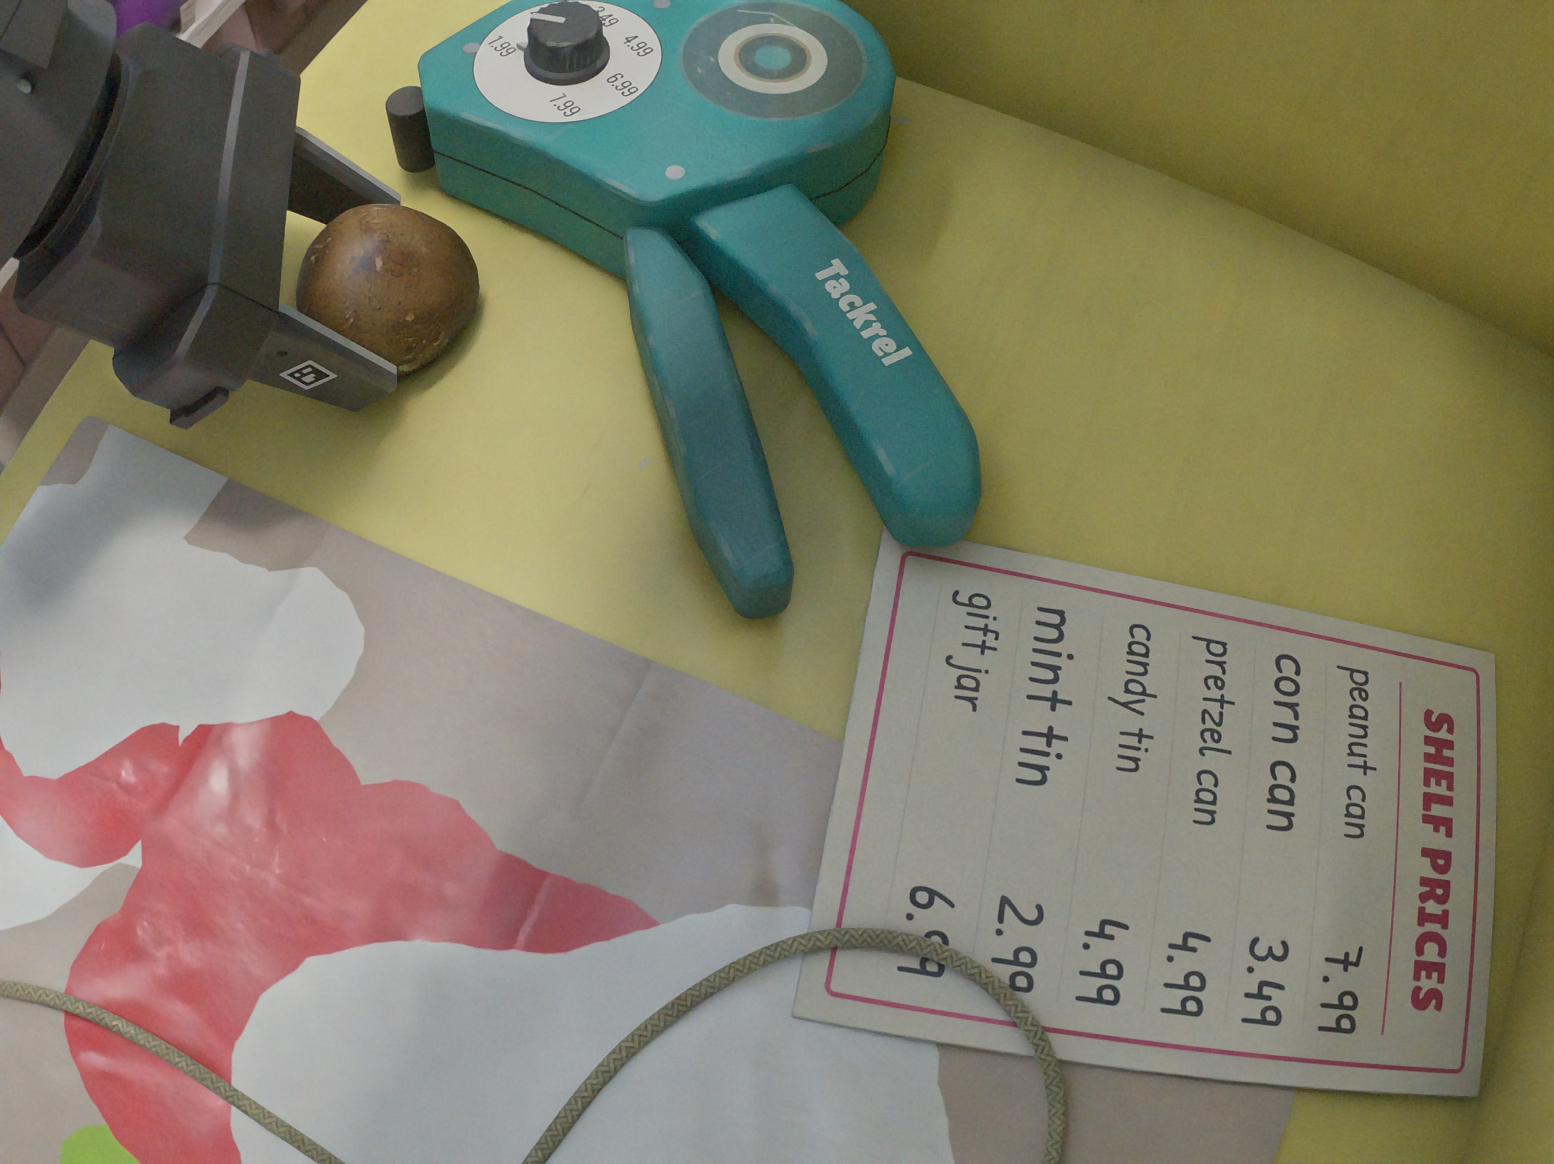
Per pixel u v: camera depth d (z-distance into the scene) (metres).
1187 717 0.396
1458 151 0.412
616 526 0.417
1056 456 0.435
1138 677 0.400
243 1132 0.334
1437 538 0.432
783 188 0.426
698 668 0.400
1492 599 0.423
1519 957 0.371
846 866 0.372
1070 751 0.389
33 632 0.391
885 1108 0.346
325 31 1.633
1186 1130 0.348
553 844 0.375
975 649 0.401
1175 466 0.436
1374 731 0.397
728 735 0.389
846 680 0.400
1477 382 0.461
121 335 0.350
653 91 0.428
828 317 0.405
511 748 0.385
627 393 0.437
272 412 0.429
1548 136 0.385
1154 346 0.456
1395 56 0.392
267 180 0.361
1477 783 0.391
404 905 0.363
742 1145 0.343
